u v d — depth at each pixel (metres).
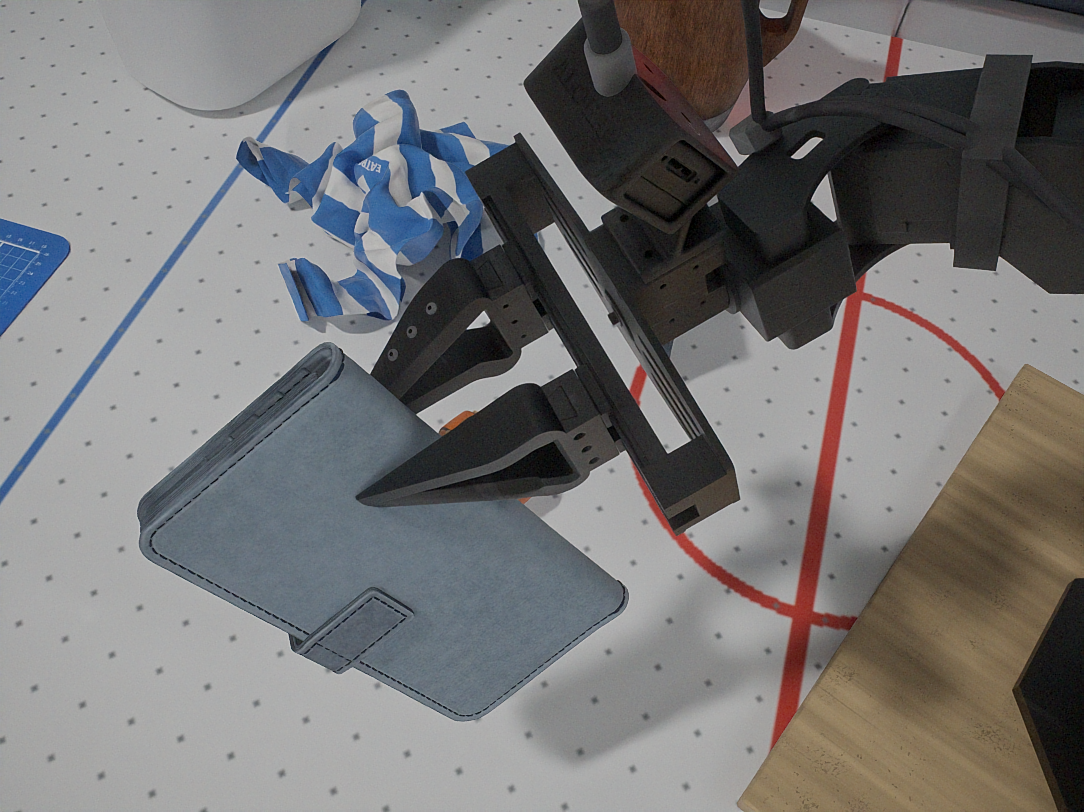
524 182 0.352
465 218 0.670
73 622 0.560
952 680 0.549
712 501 0.305
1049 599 0.581
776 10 0.939
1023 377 0.676
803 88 0.873
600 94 0.237
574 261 0.740
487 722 0.539
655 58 0.752
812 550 0.609
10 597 0.567
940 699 0.542
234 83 0.785
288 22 0.793
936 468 0.648
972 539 0.601
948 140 0.284
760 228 0.297
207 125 0.807
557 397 0.310
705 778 0.527
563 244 0.749
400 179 0.689
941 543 0.599
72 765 0.515
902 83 0.324
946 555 0.594
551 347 0.691
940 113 0.284
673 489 0.292
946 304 0.733
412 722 0.537
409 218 0.673
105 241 0.728
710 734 0.541
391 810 0.510
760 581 0.595
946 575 0.586
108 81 0.833
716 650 0.569
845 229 0.343
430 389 0.352
